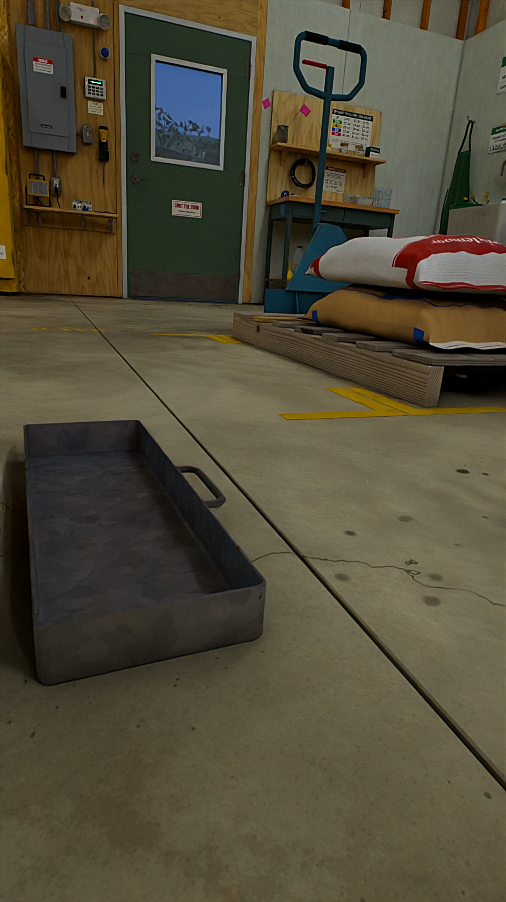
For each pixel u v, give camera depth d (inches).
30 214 162.80
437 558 19.95
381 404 45.05
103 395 41.90
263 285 196.68
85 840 9.35
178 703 12.45
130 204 172.47
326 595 17.13
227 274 190.73
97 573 17.30
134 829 9.59
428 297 52.26
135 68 161.29
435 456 32.09
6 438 30.24
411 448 33.38
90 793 10.19
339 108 185.66
